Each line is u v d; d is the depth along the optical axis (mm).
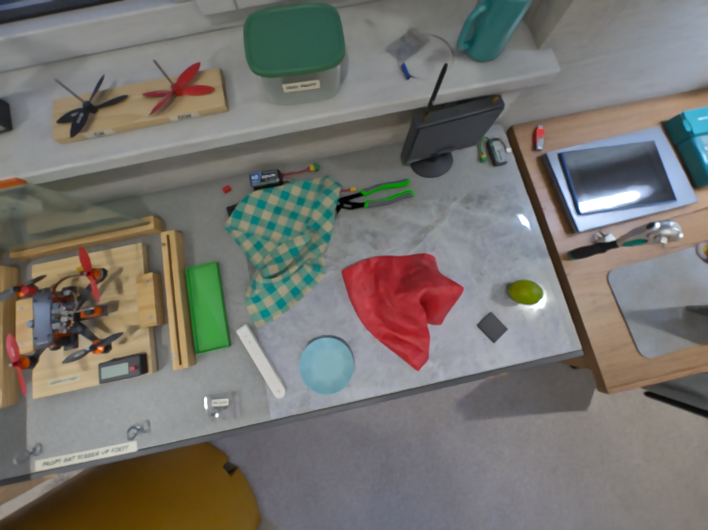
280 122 440
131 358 521
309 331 566
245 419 538
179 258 577
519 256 591
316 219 606
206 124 440
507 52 459
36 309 474
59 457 528
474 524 1157
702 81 656
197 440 532
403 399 1250
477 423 1228
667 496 1167
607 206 600
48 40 432
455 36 466
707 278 596
